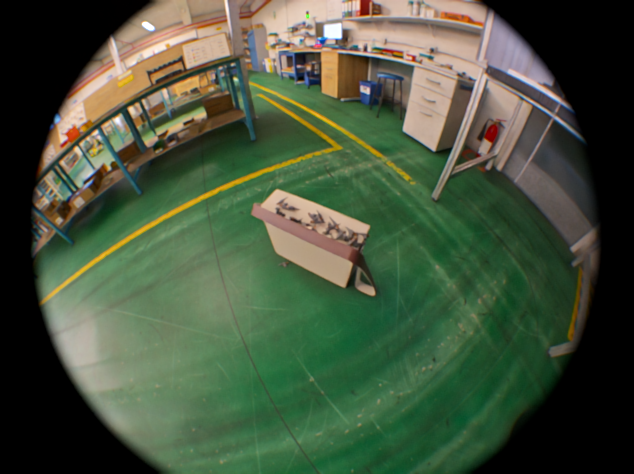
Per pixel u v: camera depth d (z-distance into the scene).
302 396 0.547
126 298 0.738
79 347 0.481
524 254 0.816
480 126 1.356
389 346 0.646
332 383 0.576
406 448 0.374
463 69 1.136
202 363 0.601
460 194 1.136
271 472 0.336
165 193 1.249
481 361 0.532
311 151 1.420
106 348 0.540
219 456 0.355
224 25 4.194
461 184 1.203
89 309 0.651
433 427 0.409
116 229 1.059
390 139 1.555
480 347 0.572
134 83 0.887
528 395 0.342
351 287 0.804
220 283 0.822
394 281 0.808
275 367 0.615
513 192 1.187
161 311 0.720
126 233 1.026
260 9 3.534
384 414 0.482
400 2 1.066
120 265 0.864
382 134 1.611
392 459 0.353
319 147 1.454
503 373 0.464
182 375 0.555
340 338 0.681
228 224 1.025
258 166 1.333
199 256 0.907
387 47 1.729
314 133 1.612
